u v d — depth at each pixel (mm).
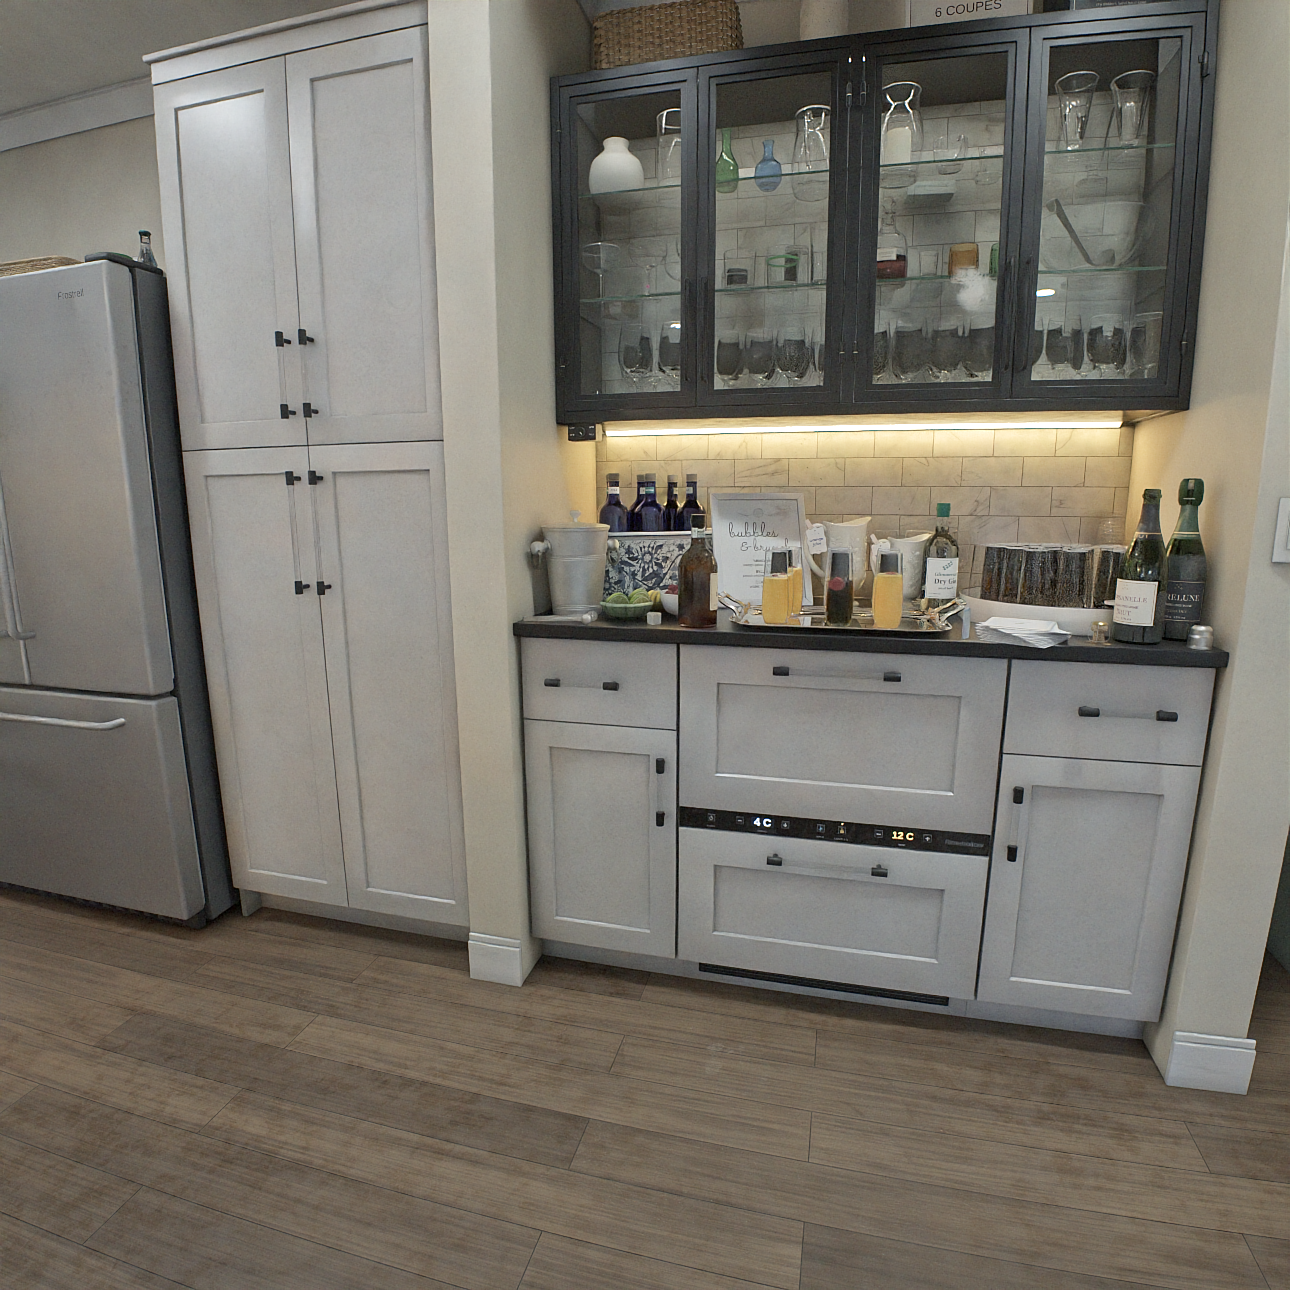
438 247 1578
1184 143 1476
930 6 1602
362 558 1828
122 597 1851
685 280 1741
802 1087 1529
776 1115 1457
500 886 1837
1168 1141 1360
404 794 1926
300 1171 1321
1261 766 1360
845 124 1627
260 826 2072
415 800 1920
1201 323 1512
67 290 1726
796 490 2114
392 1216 1237
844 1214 1240
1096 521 1933
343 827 1988
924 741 1568
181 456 1932
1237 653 1338
